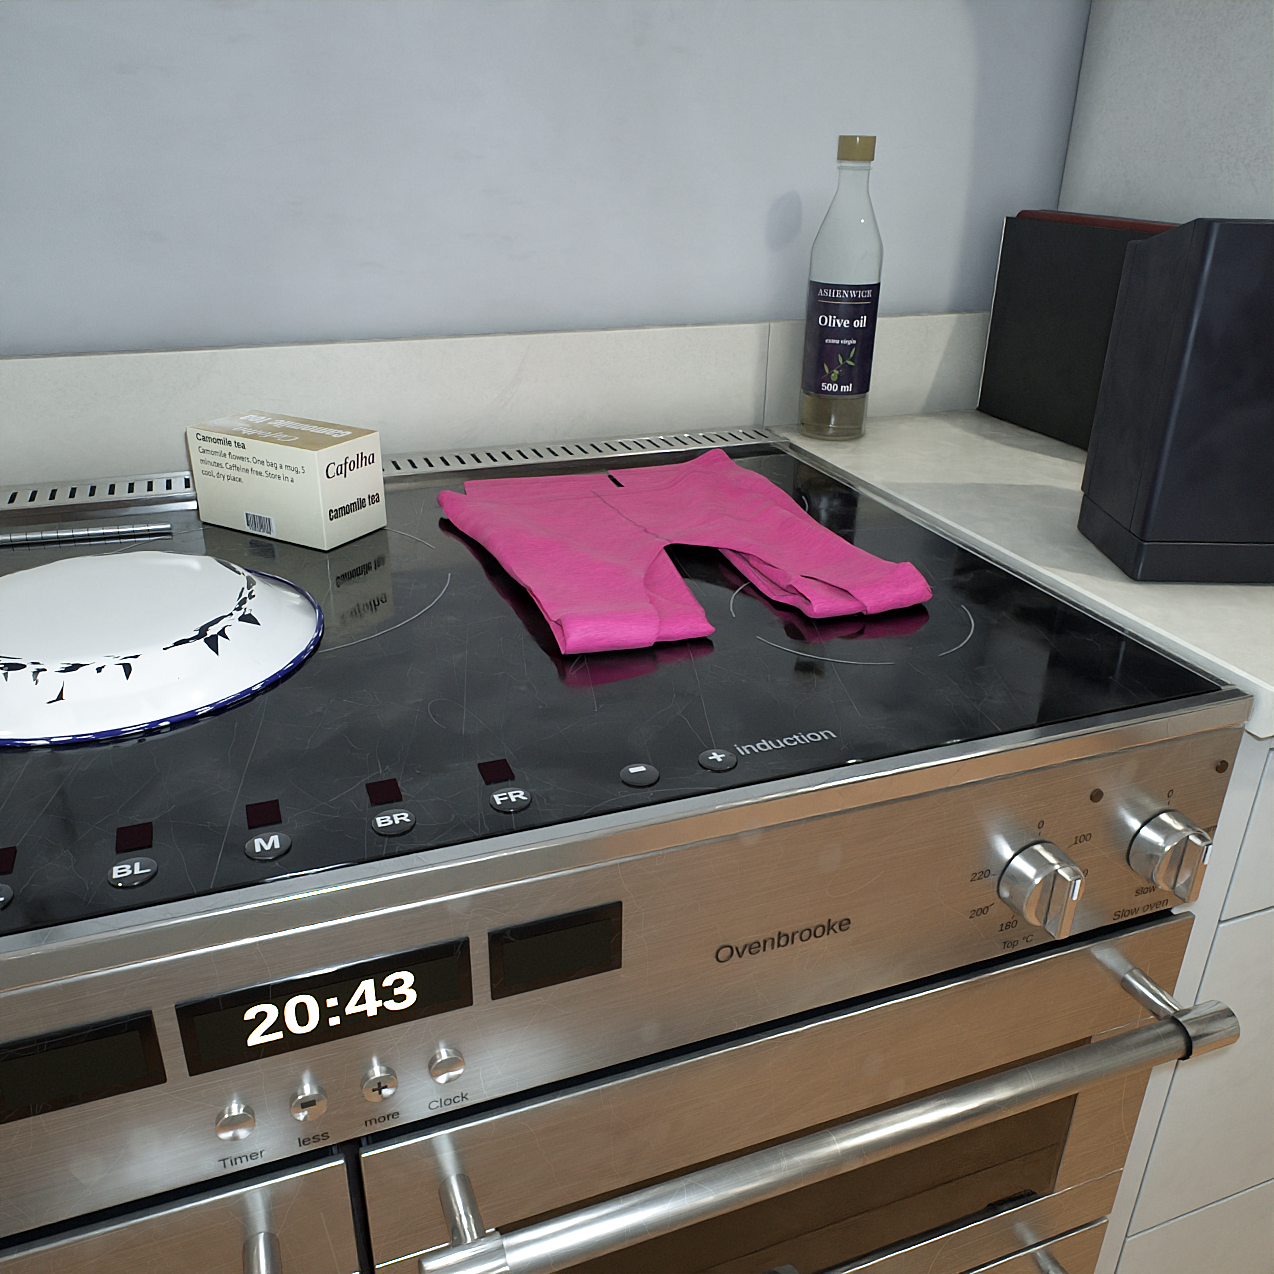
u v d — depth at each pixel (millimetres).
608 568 723
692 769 523
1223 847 682
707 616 687
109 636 583
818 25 989
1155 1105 776
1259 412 684
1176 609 696
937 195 1098
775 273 1068
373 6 859
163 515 844
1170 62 997
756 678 611
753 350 1071
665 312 1044
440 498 850
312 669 612
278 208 891
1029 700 592
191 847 461
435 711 570
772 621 681
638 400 1048
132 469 911
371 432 795
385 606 693
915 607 705
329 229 911
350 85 875
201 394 907
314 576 736
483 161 933
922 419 1144
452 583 729
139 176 848
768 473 974
